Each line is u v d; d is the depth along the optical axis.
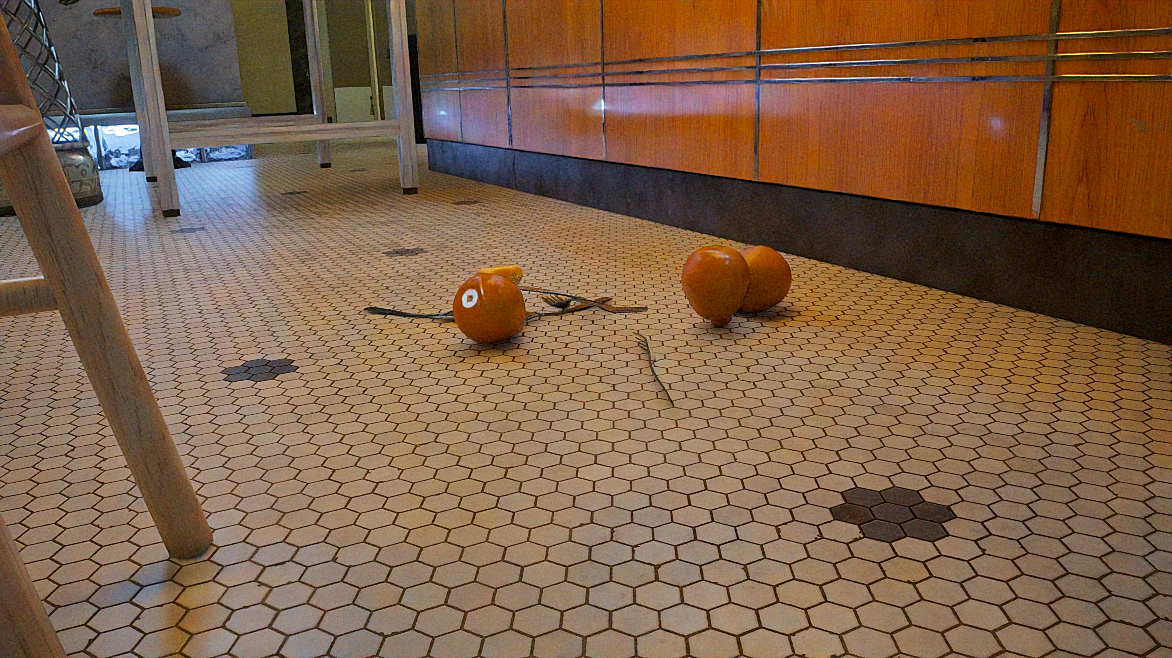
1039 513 0.618
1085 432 0.754
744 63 1.570
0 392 0.943
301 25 7.151
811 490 0.667
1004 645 0.476
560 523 0.629
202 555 0.596
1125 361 0.935
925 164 1.246
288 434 0.806
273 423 0.834
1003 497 0.644
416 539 0.612
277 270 1.551
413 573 0.569
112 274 1.566
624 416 0.827
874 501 0.646
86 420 0.853
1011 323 1.091
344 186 2.872
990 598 0.520
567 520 0.633
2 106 0.374
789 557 0.574
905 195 1.288
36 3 2.469
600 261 1.541
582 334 1.099
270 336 1.132
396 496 0.678
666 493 0.670
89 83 3.988
